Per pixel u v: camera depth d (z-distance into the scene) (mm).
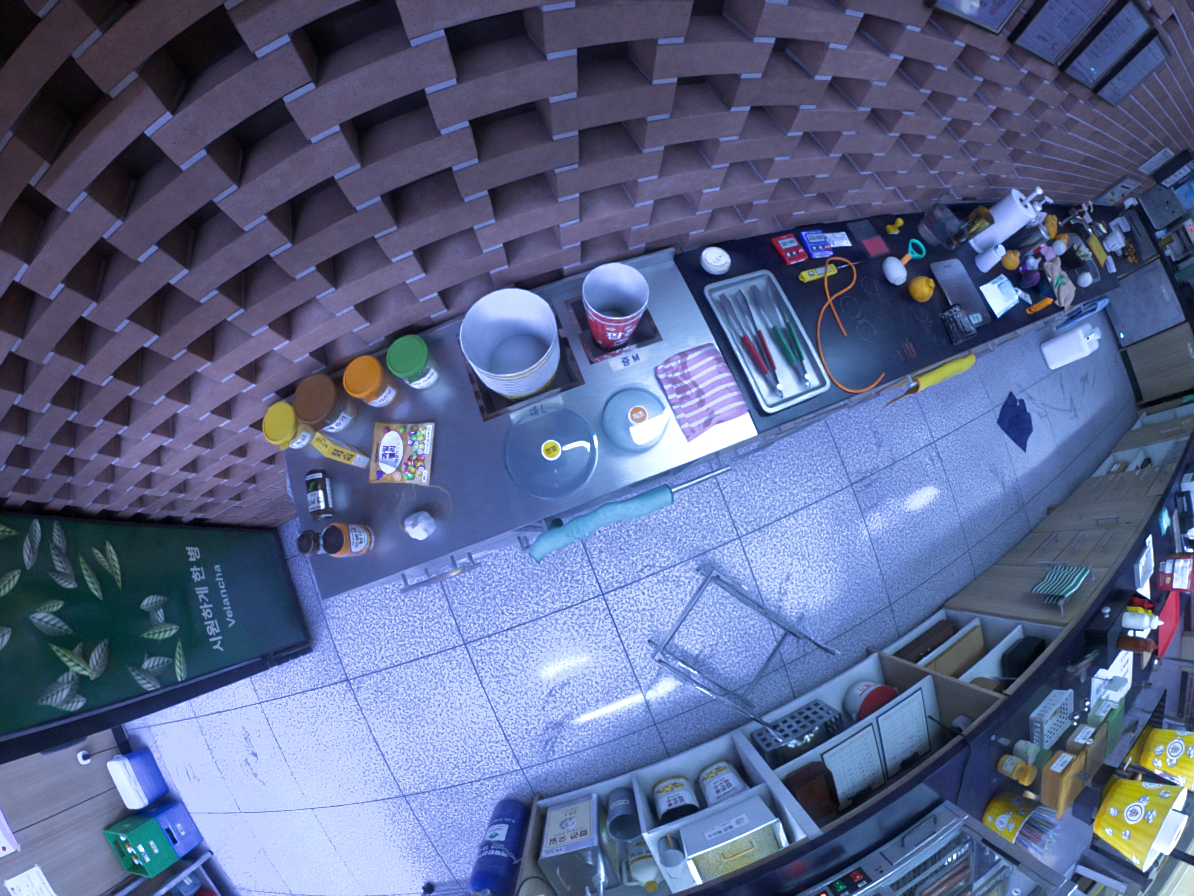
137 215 266
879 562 1738
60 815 658
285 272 541
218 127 250
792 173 712
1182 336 1267
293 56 229
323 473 795
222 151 297
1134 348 1812
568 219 688
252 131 330
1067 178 799
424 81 335
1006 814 665
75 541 620
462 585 1687
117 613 705
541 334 886
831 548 1741
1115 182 797
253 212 382
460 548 823
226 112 240
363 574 810
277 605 1476
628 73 444
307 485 776
